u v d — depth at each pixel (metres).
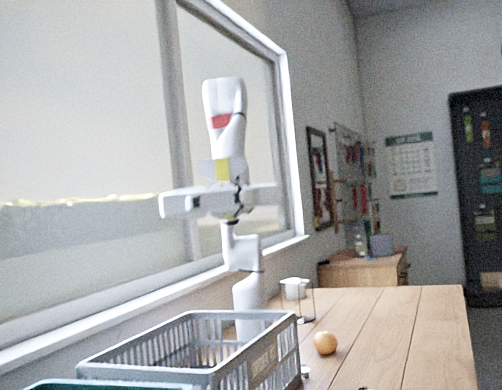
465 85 5.031
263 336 0.980
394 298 1.911
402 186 5.286
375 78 5.349
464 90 5.036
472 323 4.158
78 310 1.149
